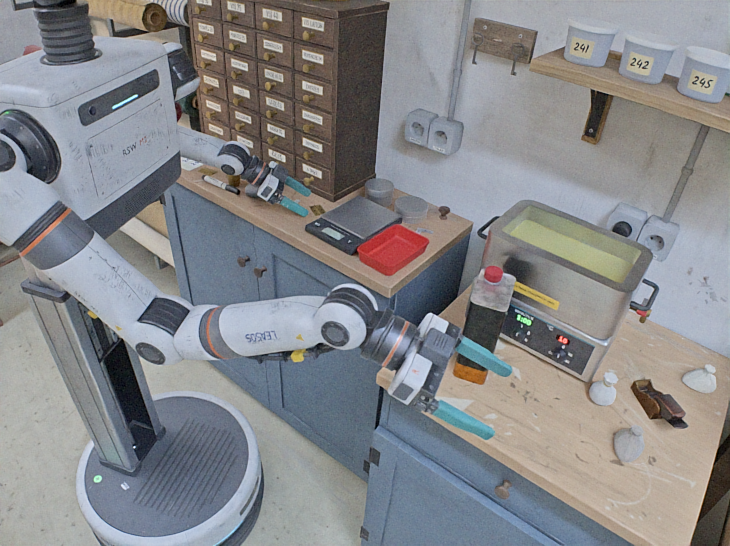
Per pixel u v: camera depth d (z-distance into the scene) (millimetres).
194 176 1468
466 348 670
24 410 1850
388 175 1510
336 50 1148
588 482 839
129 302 725
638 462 873
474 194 1355
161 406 1611
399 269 1171
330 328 615
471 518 1067
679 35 895
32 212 640
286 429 1884
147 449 1475
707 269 1061
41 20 693
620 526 783
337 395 1514
